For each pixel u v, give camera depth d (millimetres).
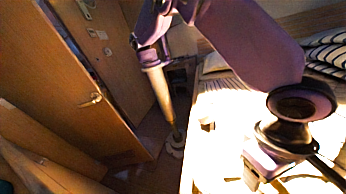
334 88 374
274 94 104
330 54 400
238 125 346
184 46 1755
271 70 99
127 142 783
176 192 728
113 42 1184
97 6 1007
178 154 944
